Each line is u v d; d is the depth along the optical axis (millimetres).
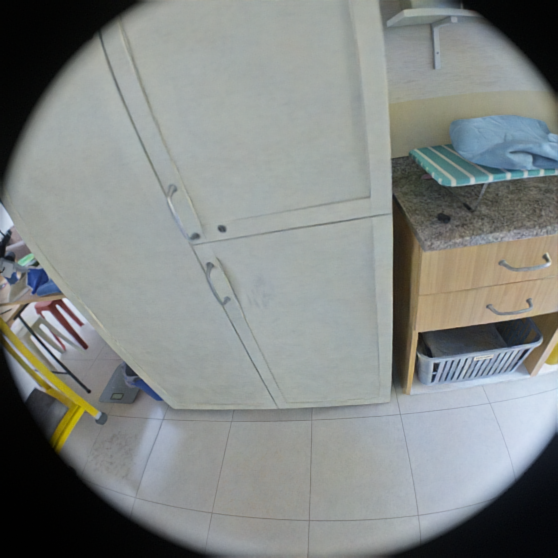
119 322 899
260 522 890
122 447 1219
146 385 1307
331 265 700
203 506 961
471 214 670
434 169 665
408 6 600
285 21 402
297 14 395
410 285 819
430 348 1136
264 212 619
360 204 587
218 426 1248
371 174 546
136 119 498
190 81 463
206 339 919
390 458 995
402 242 848
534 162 566
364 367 969
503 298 735
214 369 1033
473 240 602
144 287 787
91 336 2000
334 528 834
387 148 513
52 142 530
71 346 1945
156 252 705
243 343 923
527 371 1034
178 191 589
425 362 989
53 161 558
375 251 657
